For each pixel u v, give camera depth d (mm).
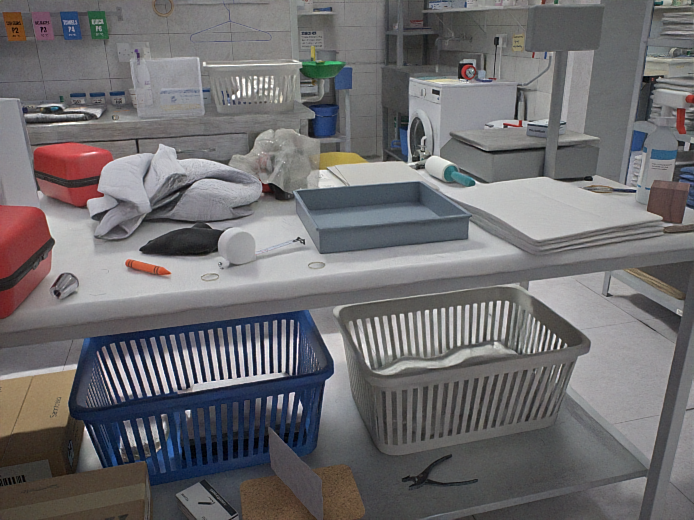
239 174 1330
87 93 2947
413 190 1387
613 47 3695
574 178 1592
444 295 1825
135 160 1265
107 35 2823
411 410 1469
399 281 1036
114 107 2865
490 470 1476
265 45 3077
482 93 4024
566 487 1421
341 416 1687
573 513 1633
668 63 5804
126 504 1225
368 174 1606
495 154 1475
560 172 1534
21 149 1074
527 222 1128
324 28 5392
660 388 2177
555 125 1455
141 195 1188
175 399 1332
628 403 2095
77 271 1041
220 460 1465
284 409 1447
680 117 1261
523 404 1668
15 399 1558
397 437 1505
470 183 1450
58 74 2886
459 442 1567
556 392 1575
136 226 1218
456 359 1759
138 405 1312
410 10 5527
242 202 1294
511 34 4216
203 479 1461
